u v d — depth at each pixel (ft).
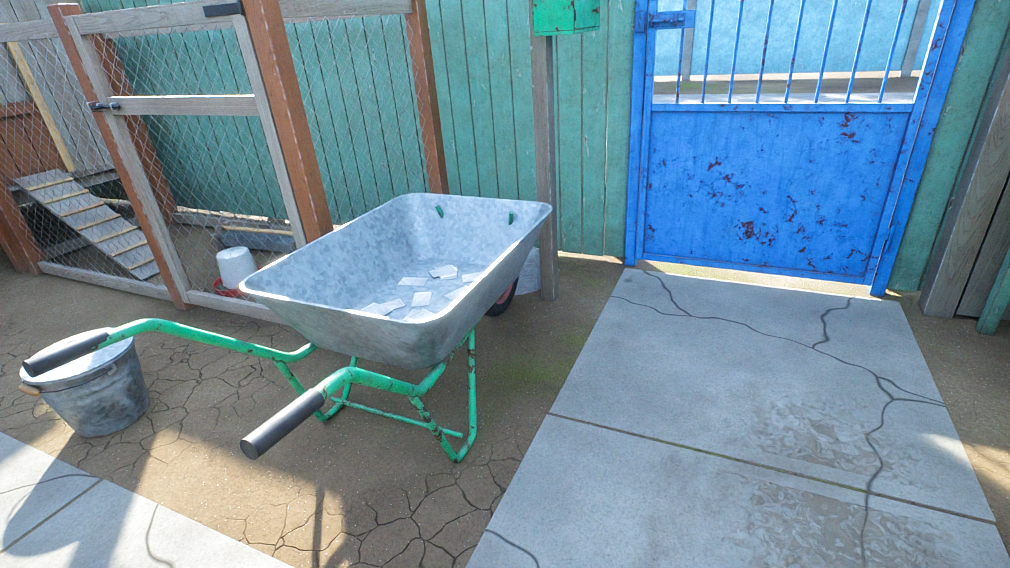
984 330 5.840
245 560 3.915
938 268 6.016
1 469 4.942
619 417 5.034
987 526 3.773
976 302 6.003
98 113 6.339
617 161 7.450
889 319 6.239
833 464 4.363
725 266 7.341
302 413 2.531
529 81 7.445
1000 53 5.318
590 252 8.301
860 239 6.520
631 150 7.195
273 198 10.764
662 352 5.939
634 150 7.178
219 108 5.469
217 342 3.978
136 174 6.587
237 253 7.939
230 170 10.917
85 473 4.825
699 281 7.408
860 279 6.692
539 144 6.196
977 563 3.536
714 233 7.236
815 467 4.347
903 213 6.212
